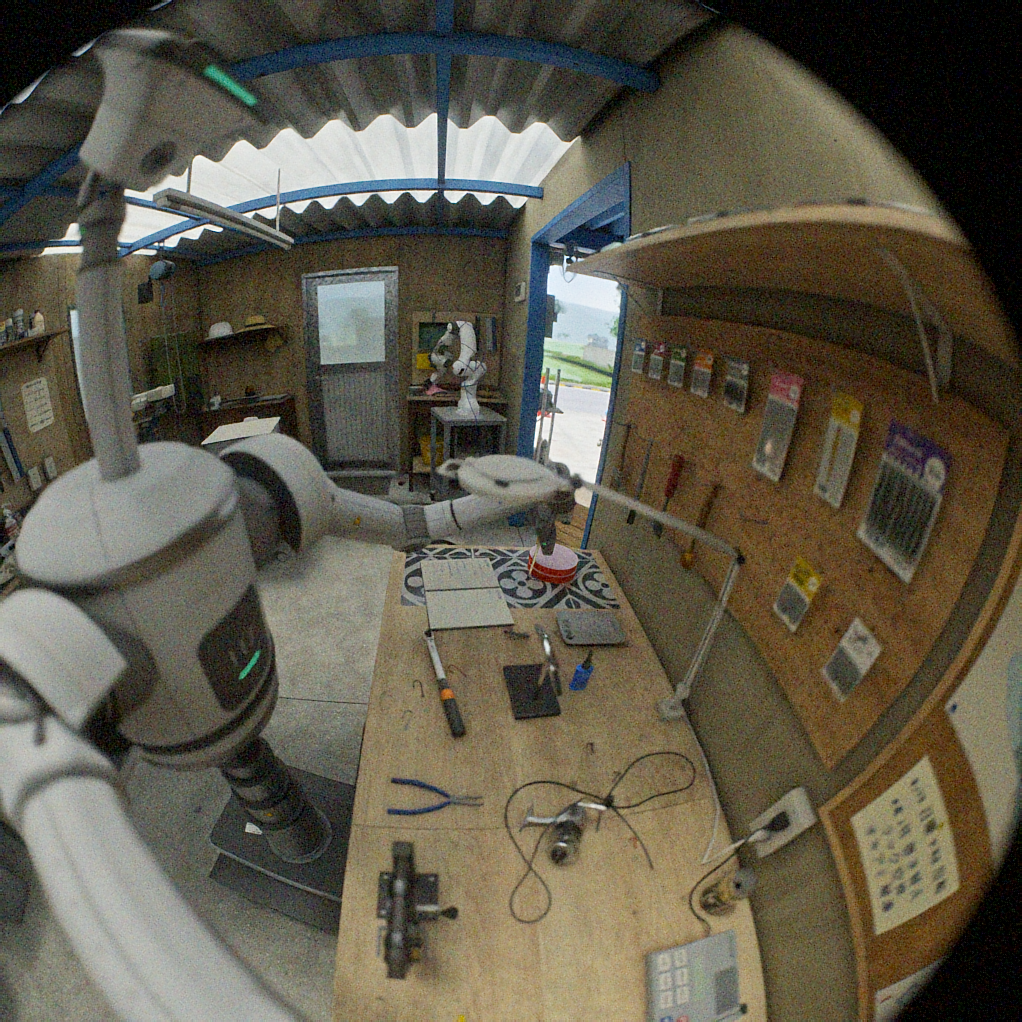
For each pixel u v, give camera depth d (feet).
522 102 1.960
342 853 3.074
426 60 1.353
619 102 1.516
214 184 3.542
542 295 6.570
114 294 0.753
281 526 1.868
